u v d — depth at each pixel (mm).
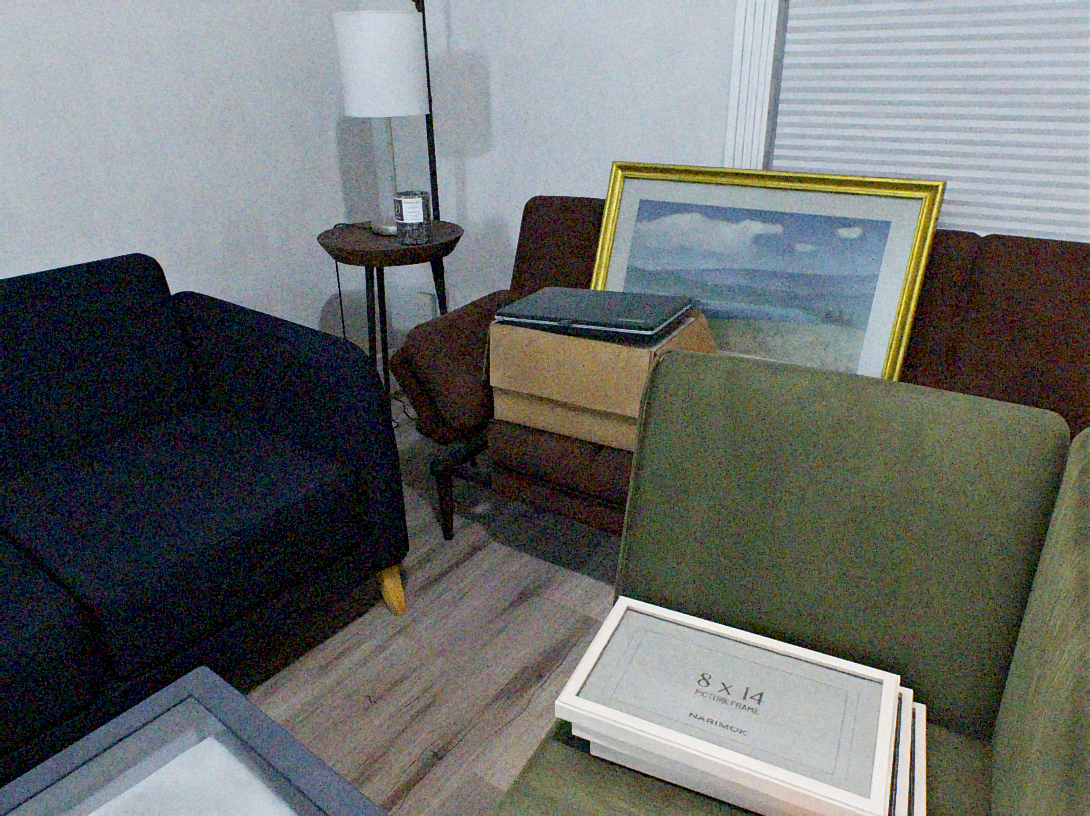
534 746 1473
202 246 2254
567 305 1685
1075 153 1646
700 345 1680
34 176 1847
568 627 1777
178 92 2096
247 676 1653
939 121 1763
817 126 1909
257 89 2293
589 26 2128
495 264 2611
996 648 973
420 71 1983
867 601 1033
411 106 1983
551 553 2043
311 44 2416
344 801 1019
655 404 1147
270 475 1558
